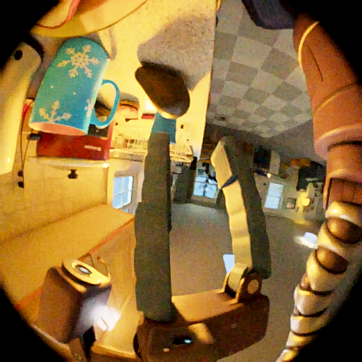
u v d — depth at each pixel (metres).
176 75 0.156
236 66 0.763
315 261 0.098
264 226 0.075
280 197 3.597
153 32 0.072
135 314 0.558
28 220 0.207
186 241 1.846
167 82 0.140
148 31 0.070
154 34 0.075
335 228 0.078
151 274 0.053
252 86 0.956
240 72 0.823
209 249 1.684
